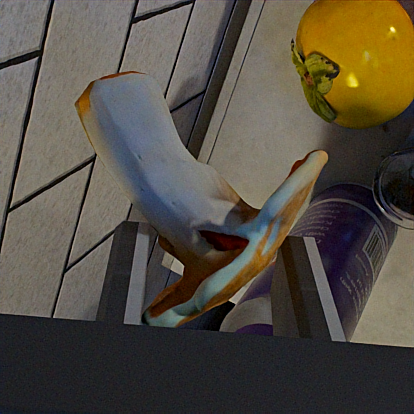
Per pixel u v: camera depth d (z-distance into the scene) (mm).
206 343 136
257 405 124
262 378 130
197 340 136
